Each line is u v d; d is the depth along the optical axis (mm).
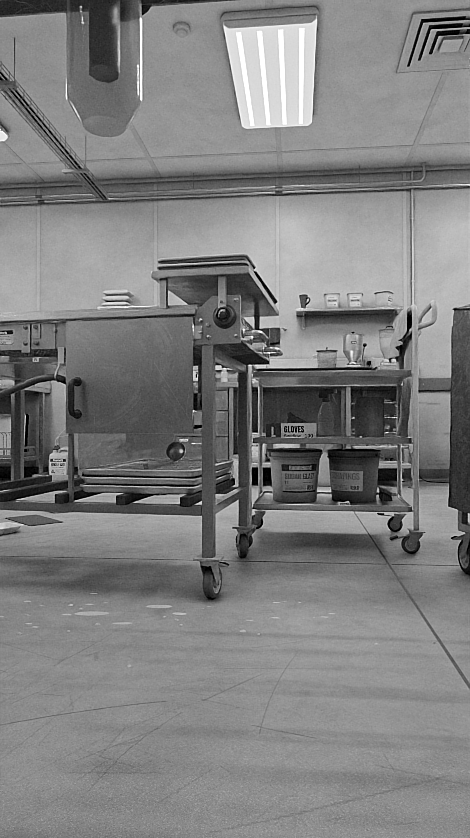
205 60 3922
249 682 1177
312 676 1205
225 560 2248
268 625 1514
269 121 4542
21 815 775
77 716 1040
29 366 1930
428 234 5541
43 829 748
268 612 1620
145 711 1058
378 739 962
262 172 5653
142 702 1092
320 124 4756
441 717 1034
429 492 4551
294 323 5652
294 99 4238
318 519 3238
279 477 2601
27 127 4797
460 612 1618
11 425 5193
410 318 2618
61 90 4270
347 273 5610
